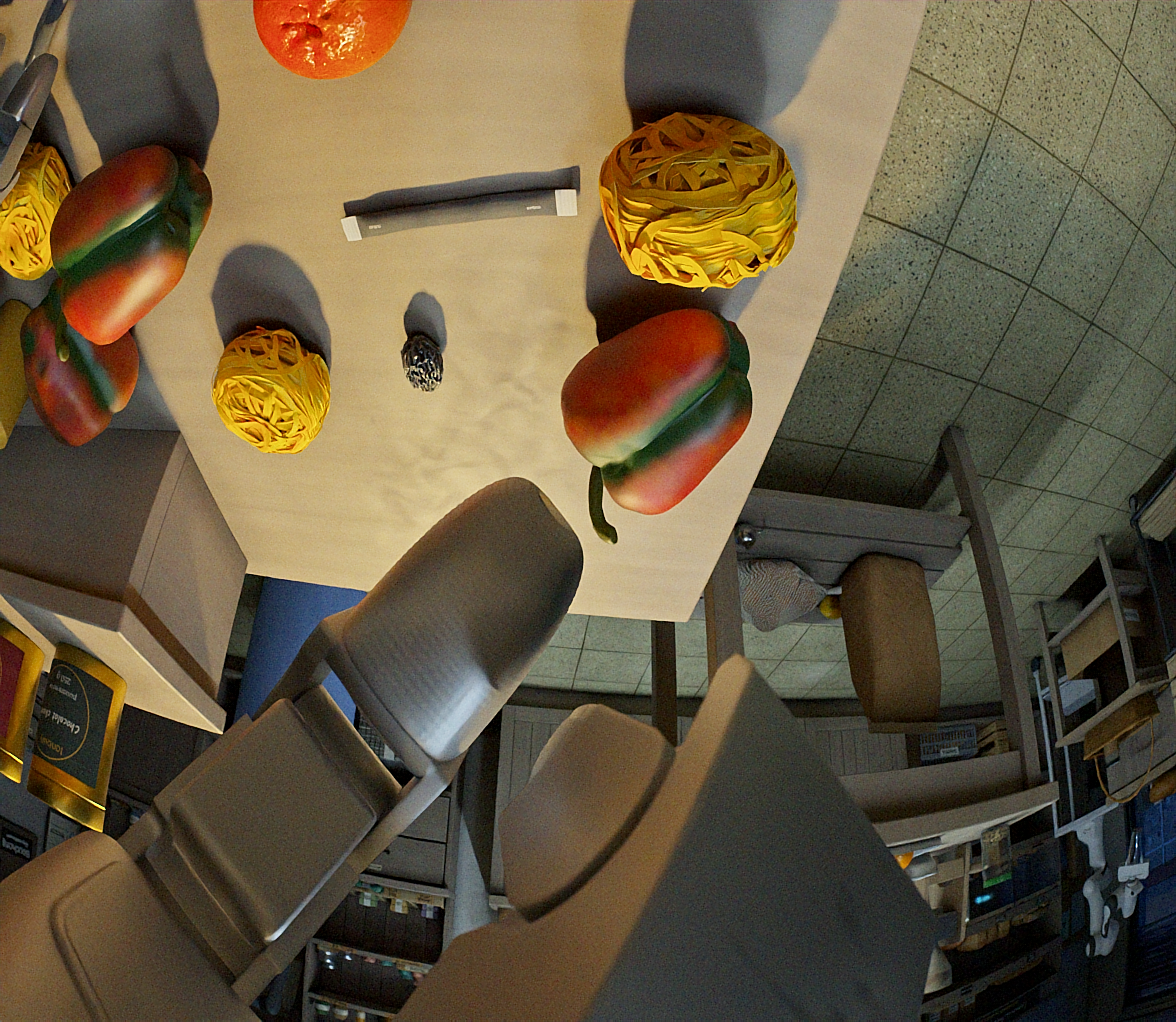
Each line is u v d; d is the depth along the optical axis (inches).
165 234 7.73
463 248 10.69
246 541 18.98
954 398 51.33
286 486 16.50
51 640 13.40
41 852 83.63
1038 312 41.15
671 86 8.09
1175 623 57.69
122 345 11.04
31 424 14.49
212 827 2.37
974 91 28.53
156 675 13.49
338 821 2.81
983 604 82.76
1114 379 43.88
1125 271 33.88
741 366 10.57
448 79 8.17
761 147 7.20
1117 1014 67.80
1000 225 36.07
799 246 10.03
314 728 3.21
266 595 80.82
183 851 2.66
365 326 12.13
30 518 12.91
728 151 6.95
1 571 11.67
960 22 24.99
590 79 8.13
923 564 55.00
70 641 12.96
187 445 15.25
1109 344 40.81
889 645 48.64
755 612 53.96
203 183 8.32
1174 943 56.69
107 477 13.84
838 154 8.48
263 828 2.54
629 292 11.26
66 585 12.13
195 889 2.70
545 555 3.16
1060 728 70.45
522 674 3.23
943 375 49.41
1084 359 43.36
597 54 7.80
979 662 101.17
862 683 50.05
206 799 2.42
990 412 51.83
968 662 100.89
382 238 10.51
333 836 2.75
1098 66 21.48
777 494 48.91
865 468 60.75
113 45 6.50
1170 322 35.18
